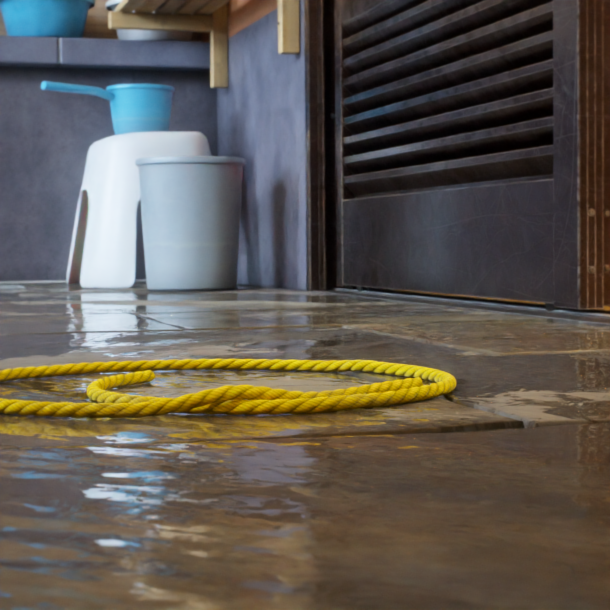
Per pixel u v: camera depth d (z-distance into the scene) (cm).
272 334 126.3
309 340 118.5
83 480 49.4
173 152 263.7
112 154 263.2
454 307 174.3
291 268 246.1
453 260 180.5
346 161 223.4
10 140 288.5
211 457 54.6
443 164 183.9
